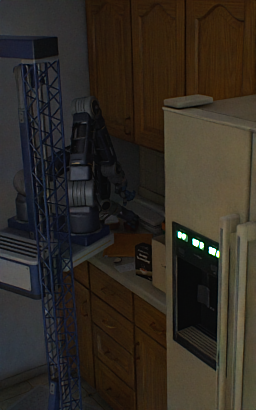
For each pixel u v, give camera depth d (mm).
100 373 3136
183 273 2081
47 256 2253
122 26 2859
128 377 2873
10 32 2946
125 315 2768
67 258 2250
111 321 2898
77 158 2489
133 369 2813
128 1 2764
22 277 2261
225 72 2331
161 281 2550
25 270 2240
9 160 3120
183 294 2107
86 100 2532
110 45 2970
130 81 2885
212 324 2138
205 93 2454
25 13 2961
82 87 3235
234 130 1677
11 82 3016
